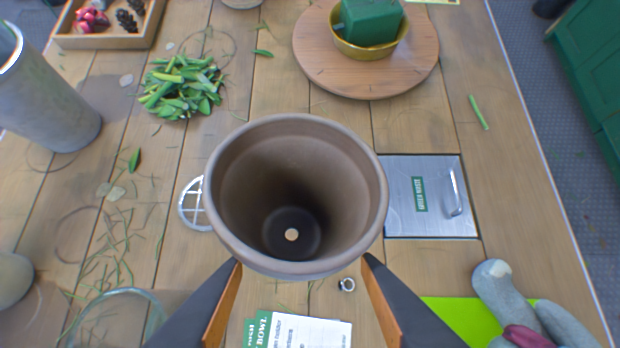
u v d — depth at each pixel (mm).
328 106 602
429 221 499
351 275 465
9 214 518
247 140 197
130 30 668
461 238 543
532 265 466
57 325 443
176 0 748
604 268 1303
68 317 448
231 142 185
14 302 451
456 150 554
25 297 461
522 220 496
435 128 575
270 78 635
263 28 698
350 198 207
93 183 540
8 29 418
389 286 139
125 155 563
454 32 682
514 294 408
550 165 1516
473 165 540
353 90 572
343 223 212
